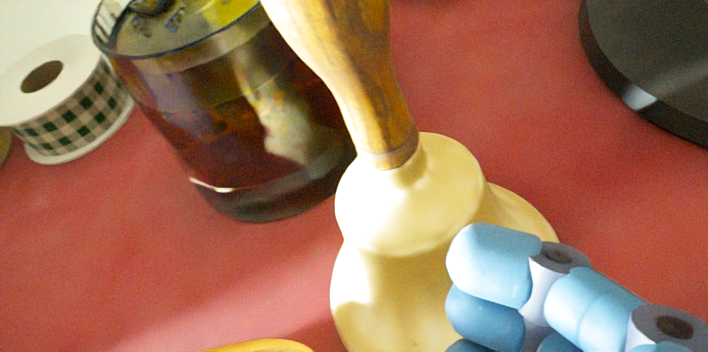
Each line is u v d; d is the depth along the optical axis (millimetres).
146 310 245
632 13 249
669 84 222
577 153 229
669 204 205
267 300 230
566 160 228
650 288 189
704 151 213
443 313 177
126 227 279
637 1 252
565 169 226
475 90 266
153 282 253
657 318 97
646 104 225
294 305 225
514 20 287
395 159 152
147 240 270
